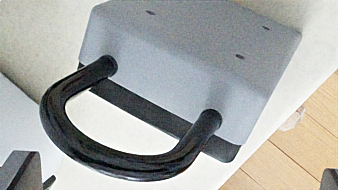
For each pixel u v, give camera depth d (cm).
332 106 114.0
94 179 38.3
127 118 35.0
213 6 26.5
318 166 120.5
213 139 20.5
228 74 19.3
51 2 33.9
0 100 34.2
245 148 32.3
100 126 36.2
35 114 35.3
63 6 33.7
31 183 13.5
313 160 120.5
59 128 15.4
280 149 122.7
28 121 34.4
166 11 23.0
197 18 23.8
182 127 20.8
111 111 35.3
